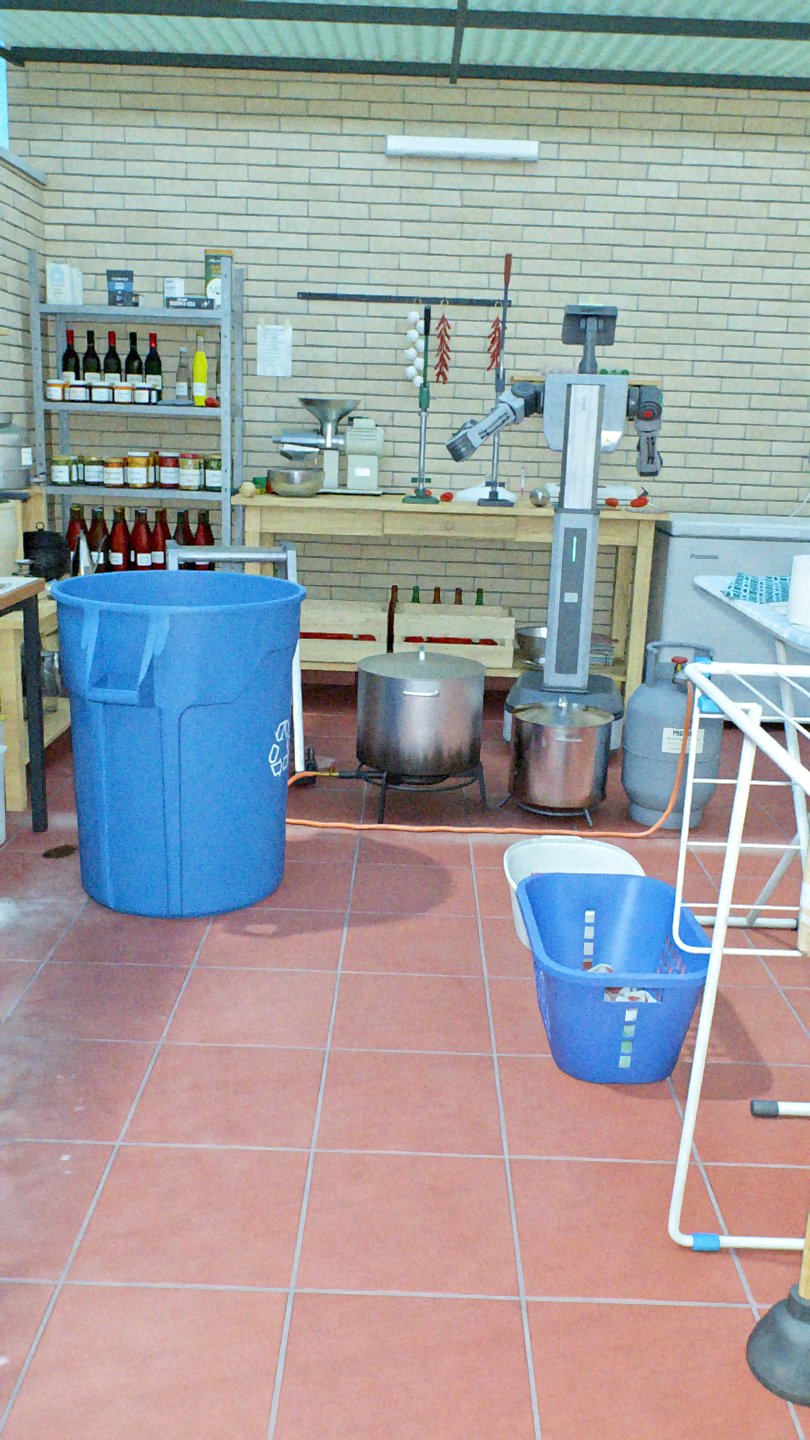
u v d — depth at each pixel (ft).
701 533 15.337
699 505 17.168
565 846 10.036
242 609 8.837
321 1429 4.742
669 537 15.459
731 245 16.301
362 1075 7.295
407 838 11.427
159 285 16.458
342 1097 7.052
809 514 17.196
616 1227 6.001
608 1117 6.951
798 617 6.864
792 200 16.154
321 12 12.757
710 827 12.068
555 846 10.033
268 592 10.364
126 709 8.962
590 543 13.616
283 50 15.571
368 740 11.812
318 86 15.832
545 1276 5.638
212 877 9.391
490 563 17.401
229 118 15.933
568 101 15.865
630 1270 5.700
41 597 12.529
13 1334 5.166
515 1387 4.984
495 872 10.652
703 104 15.870
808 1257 4.986
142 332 16.613
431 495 16.880
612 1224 6.023
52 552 13.458
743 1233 5.992
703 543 15.380
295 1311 5.359
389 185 16.131
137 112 15.924
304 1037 7.714
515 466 17.042
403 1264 5.682
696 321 16.547
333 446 16.339
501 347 15.178
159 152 16.039
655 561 16.305
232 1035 7.705
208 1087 7.104
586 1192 6.266
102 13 12.873
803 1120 6.995
